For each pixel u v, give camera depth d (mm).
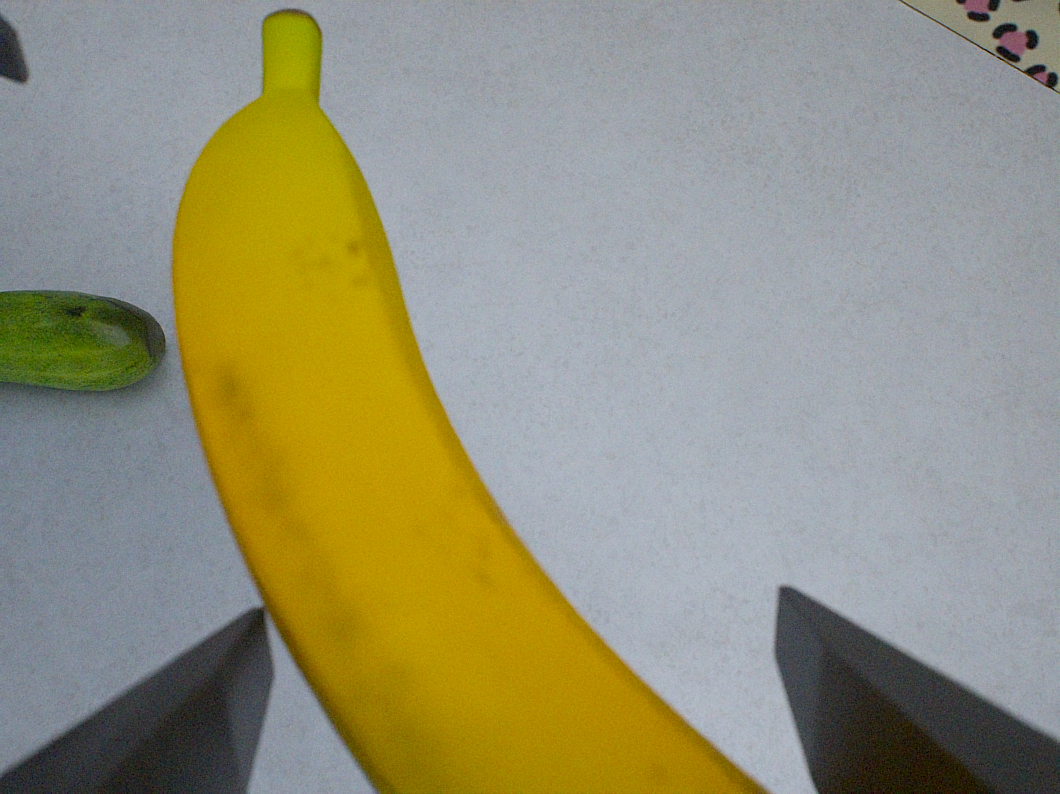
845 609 388
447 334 421
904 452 411
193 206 115
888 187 454
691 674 377
